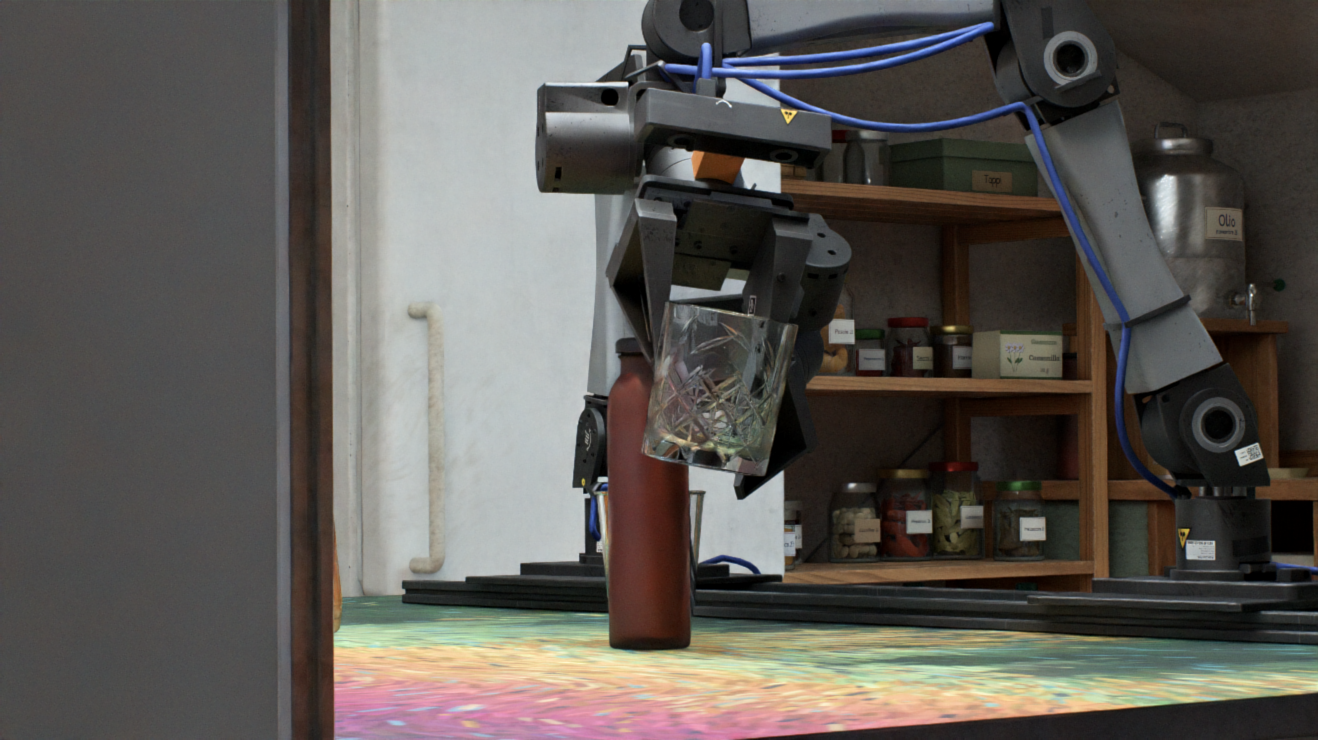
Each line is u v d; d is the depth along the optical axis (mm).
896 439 4973
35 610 1368
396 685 1725
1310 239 5281
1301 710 1604
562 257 3664
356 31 3560
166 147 1290
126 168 1314
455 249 3565
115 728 1315
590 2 3703
